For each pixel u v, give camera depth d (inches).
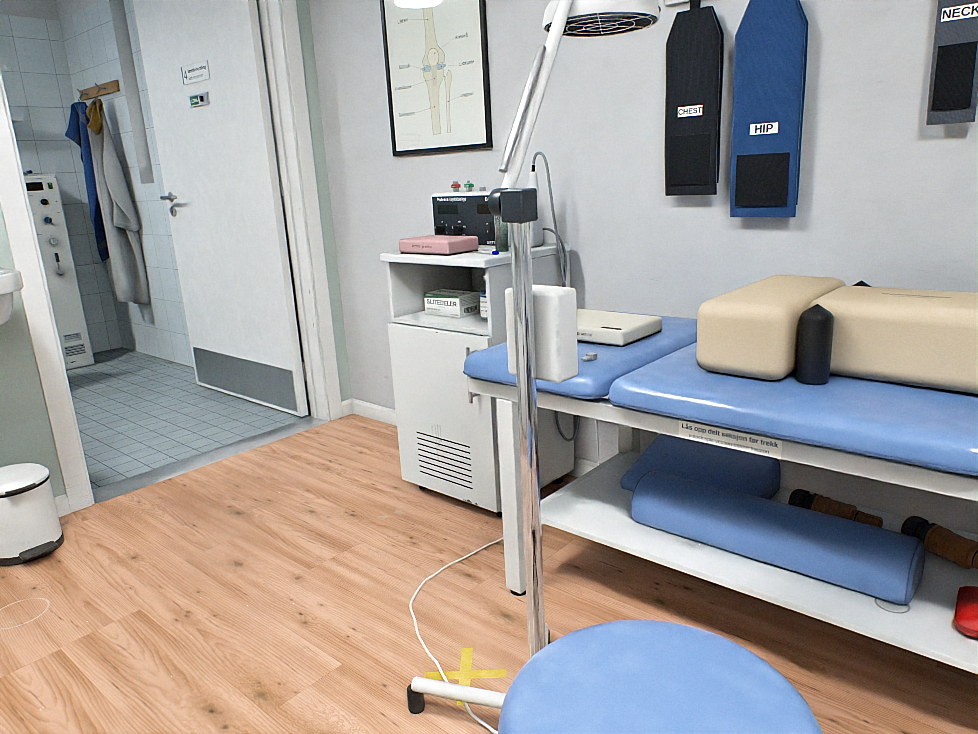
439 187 103.37
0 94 83.31
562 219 90.53
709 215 77.72
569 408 61.49
